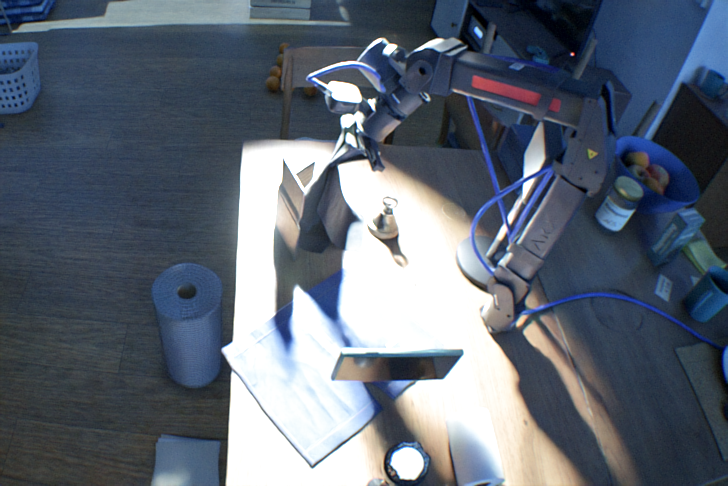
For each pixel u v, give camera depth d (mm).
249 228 940
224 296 1716
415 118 2526
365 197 1000
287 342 756
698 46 1398
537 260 628
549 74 533
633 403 628
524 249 637
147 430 1360
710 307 689
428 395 681
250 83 2775
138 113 2561
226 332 1609
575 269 842
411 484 479
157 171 2214
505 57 598
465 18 2659
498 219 948
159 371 1504
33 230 1951
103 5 3722
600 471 558
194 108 2588
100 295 1719
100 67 2947
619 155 1008
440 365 532
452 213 963
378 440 635
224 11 3569
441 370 541
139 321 1641
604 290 801
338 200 869
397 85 691
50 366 1508
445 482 582
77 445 1319
